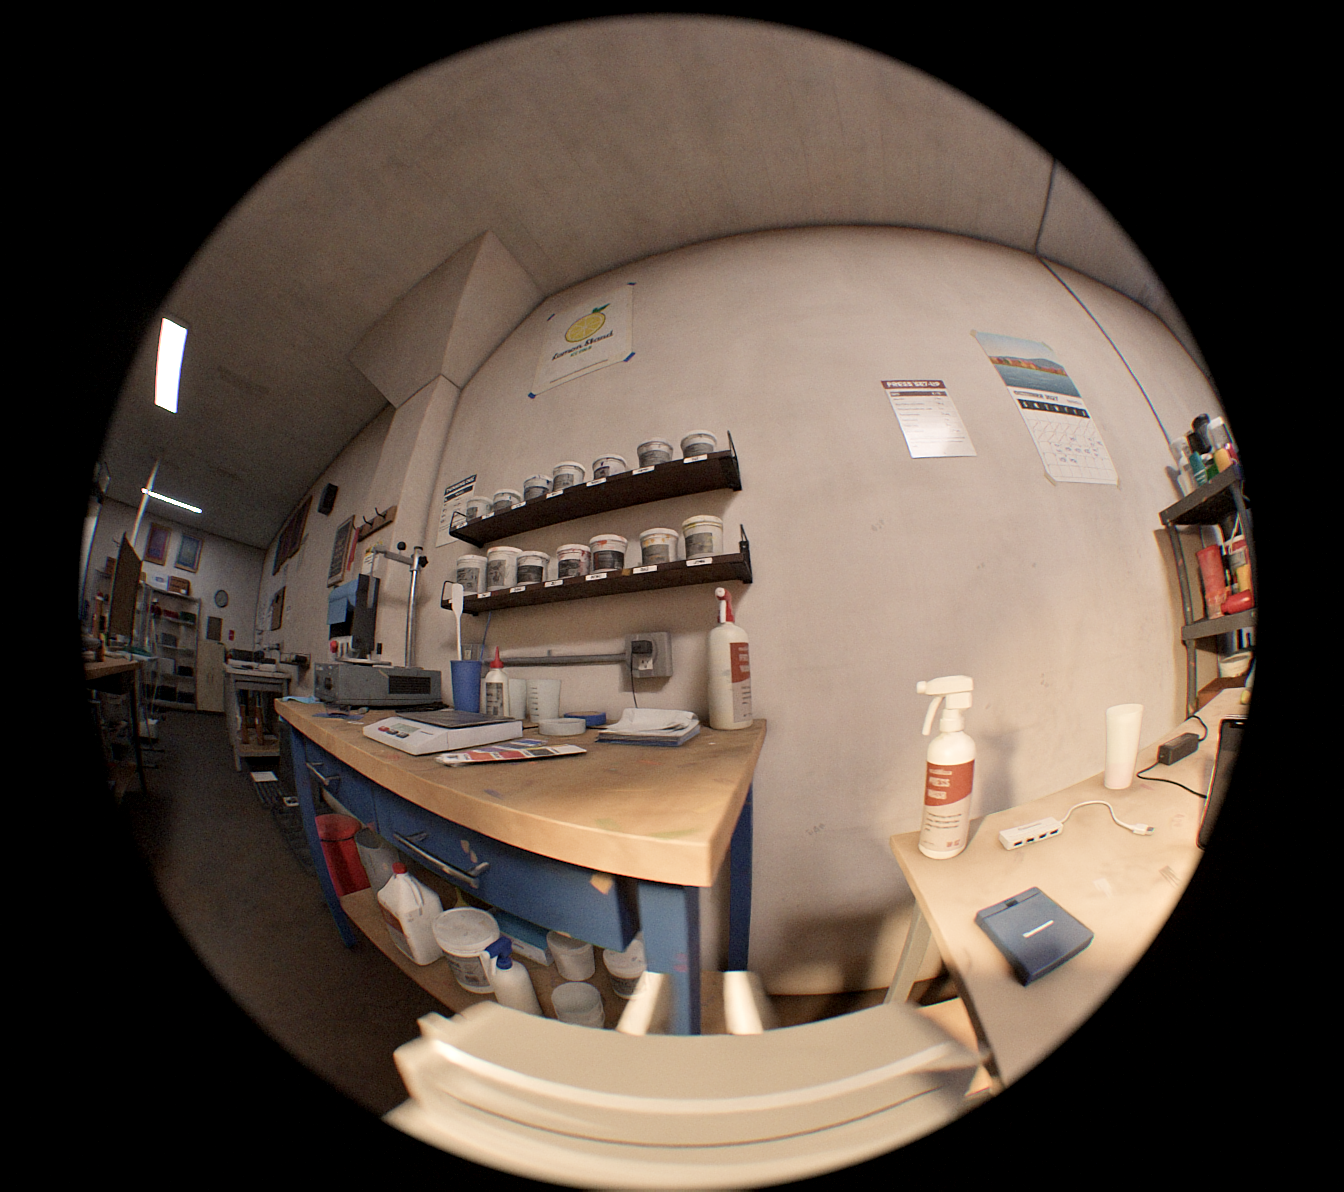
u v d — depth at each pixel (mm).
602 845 221
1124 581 432
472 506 1025
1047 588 557
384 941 463
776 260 986
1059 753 471
